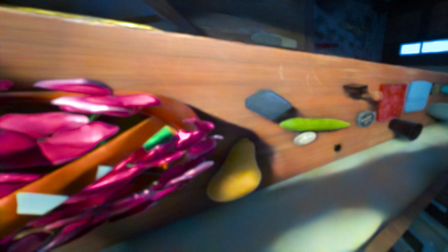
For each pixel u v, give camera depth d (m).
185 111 0.175
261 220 0.250
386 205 0.295
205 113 0.219
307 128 0.296
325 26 1.304
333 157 0.416
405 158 0.472
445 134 0.705
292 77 0.282
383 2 1.432
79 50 0.147
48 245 0.086
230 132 0.246
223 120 0.235
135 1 0.481
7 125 0.073
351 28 1.457
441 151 0.534
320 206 0.283
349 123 0.416
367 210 0.282
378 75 0.433
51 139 0.080
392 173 0.394
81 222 0.094
